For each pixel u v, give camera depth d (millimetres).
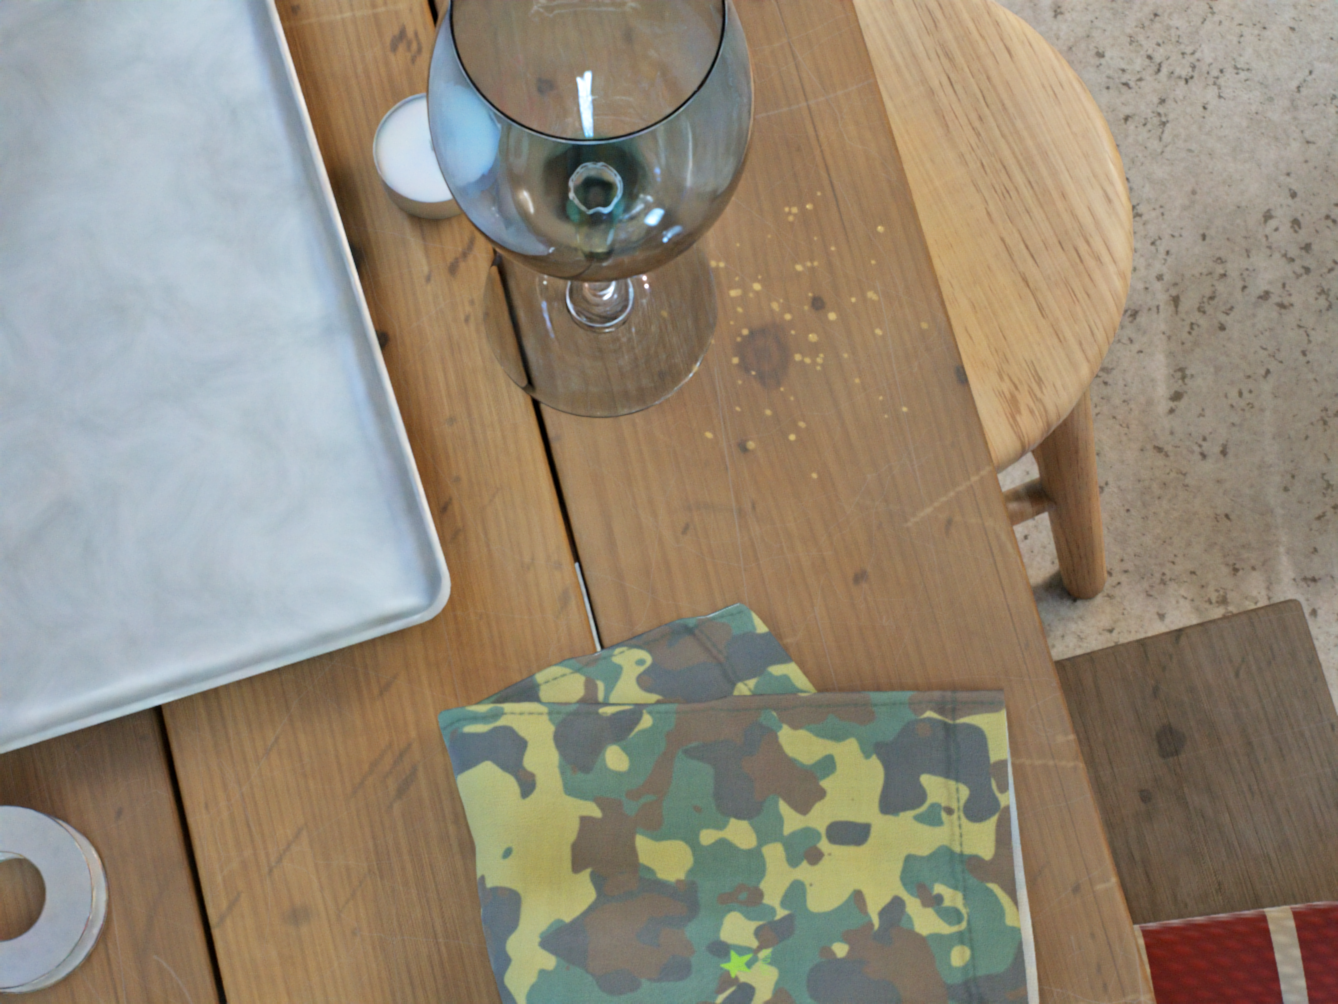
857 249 825
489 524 802
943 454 809
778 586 798
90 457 801
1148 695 1098
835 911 762
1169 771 1090
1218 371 1601
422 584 791
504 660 791
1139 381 1599
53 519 796
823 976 747
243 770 782
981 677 792
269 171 824
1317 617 1564
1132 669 1100
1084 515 1407
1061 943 773
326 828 778
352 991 767
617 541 801
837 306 820
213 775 782
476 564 799
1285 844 1083
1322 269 1618
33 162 824
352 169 829
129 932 770
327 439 803
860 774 778
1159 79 1647
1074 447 1297
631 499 804
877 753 780
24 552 793
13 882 773
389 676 790
